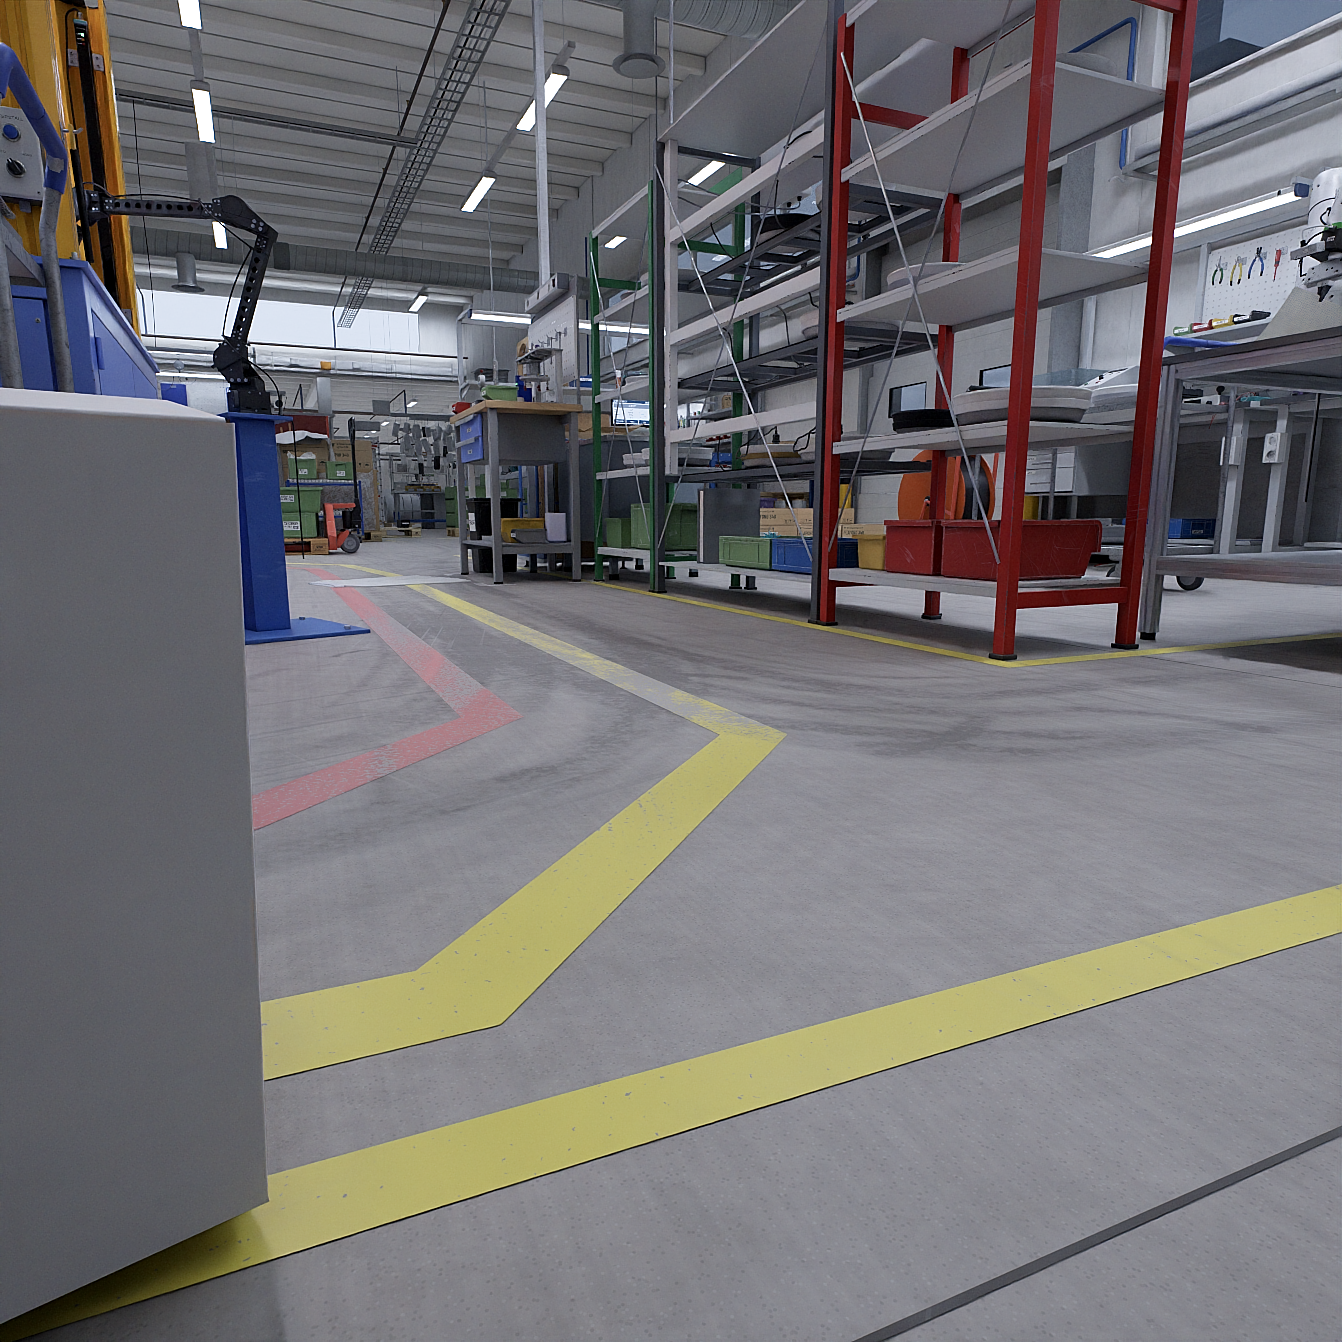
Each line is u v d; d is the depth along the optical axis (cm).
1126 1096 54.4
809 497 912.9
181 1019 37.9
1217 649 231.7
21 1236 36.4
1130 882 85.7
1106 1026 61.7
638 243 1319.1
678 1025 61.9
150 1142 38.7
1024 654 224.4
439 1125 51.9
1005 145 240.0
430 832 99.6
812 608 288.7
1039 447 255.6
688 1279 41.4
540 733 144.5
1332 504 496.1
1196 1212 45.4
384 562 670.5
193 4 654.0
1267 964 70.2
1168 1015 63.1
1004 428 210.2
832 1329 38.9
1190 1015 63.1
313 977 68.5
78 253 183.8
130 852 34.7
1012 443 207.8
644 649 234.4
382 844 96.0
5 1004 33.5
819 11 274.4
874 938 74.5
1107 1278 41.5
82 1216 37.8
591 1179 47.6
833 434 272.4
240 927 38.3
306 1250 43.2
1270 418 473.3
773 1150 49.7
